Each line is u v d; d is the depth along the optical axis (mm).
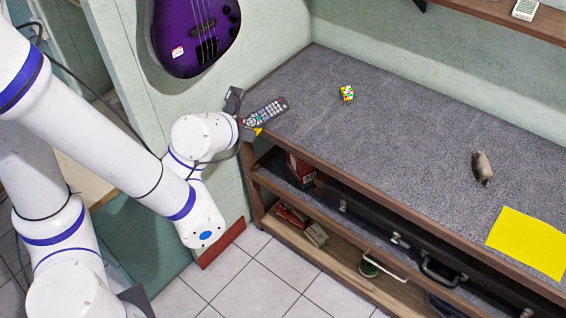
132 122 1285
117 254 1537
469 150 1317
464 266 1286
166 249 1775
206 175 1656
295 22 1662
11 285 1924
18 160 680
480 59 1332
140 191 715
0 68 454
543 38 986
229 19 1176
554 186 1195
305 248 1896
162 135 1364
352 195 1503
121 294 1048
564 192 1177
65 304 737
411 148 1338
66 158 1401
